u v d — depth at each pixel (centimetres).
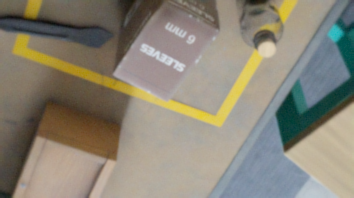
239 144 70.3
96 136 65.2
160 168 72.5
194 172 72.9
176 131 69.2
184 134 69.4
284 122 76.2
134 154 71.2
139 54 51.5
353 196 76.5
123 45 54.2
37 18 60.6
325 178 74.7
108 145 64.9
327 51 160.5
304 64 63.8
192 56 51.7
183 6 49.8
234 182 188.5
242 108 67.2
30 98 66.4
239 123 68.5
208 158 71.6
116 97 66.4
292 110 76.4
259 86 65.5
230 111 67.5
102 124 67.3
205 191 74.8
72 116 66.2
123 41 55.1
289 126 74.8
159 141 70.0
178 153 71.1
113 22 60.9
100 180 64.9
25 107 67.2
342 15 154.2
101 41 61.8
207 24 49.9
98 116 67.9
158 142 70.1
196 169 72.6
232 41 62.2
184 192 74.9
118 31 61.5
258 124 68.6
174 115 67.8
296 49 62.7
